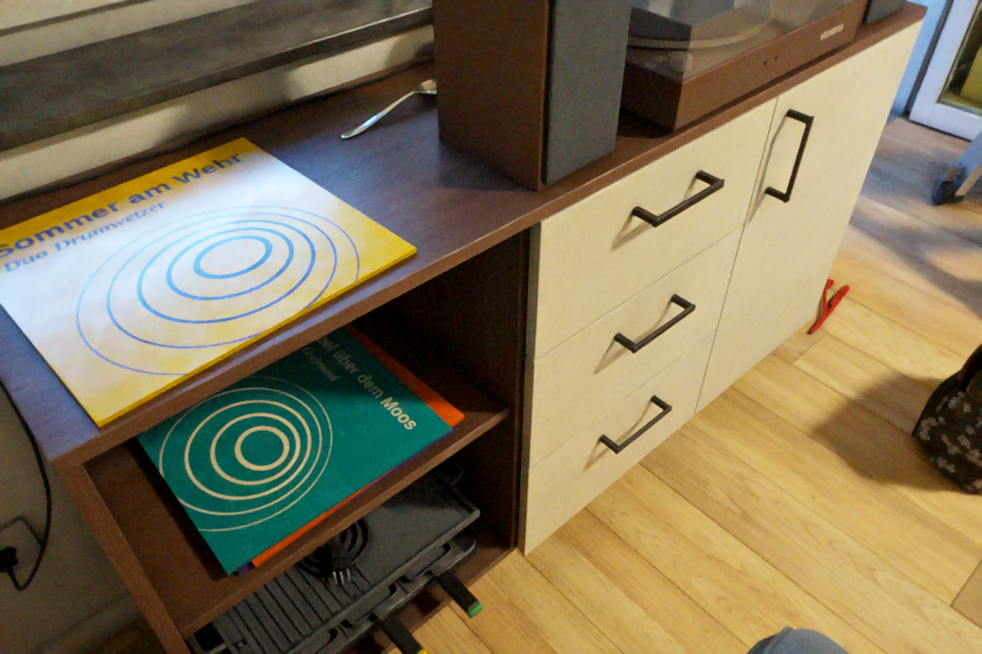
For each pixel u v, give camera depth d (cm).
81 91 84.4
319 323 66.3
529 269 87.0
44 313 66.2
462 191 82.1
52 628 119.0
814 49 104.0
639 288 104.7
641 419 129.8
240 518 88.1
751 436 159.8
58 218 77.2
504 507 119.6
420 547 112.6
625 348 111.3
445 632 127.8
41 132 79.6
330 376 105.3
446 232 76.3
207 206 78.9
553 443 110.8
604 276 96.4
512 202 80.5
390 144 89.8
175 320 65.5
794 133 113.8
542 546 140.1
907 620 129.6
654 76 88.5
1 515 102.7
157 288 68.8
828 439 159.2
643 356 117.1
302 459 94.5
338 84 104.8
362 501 91.6
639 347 105.2
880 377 172.8
